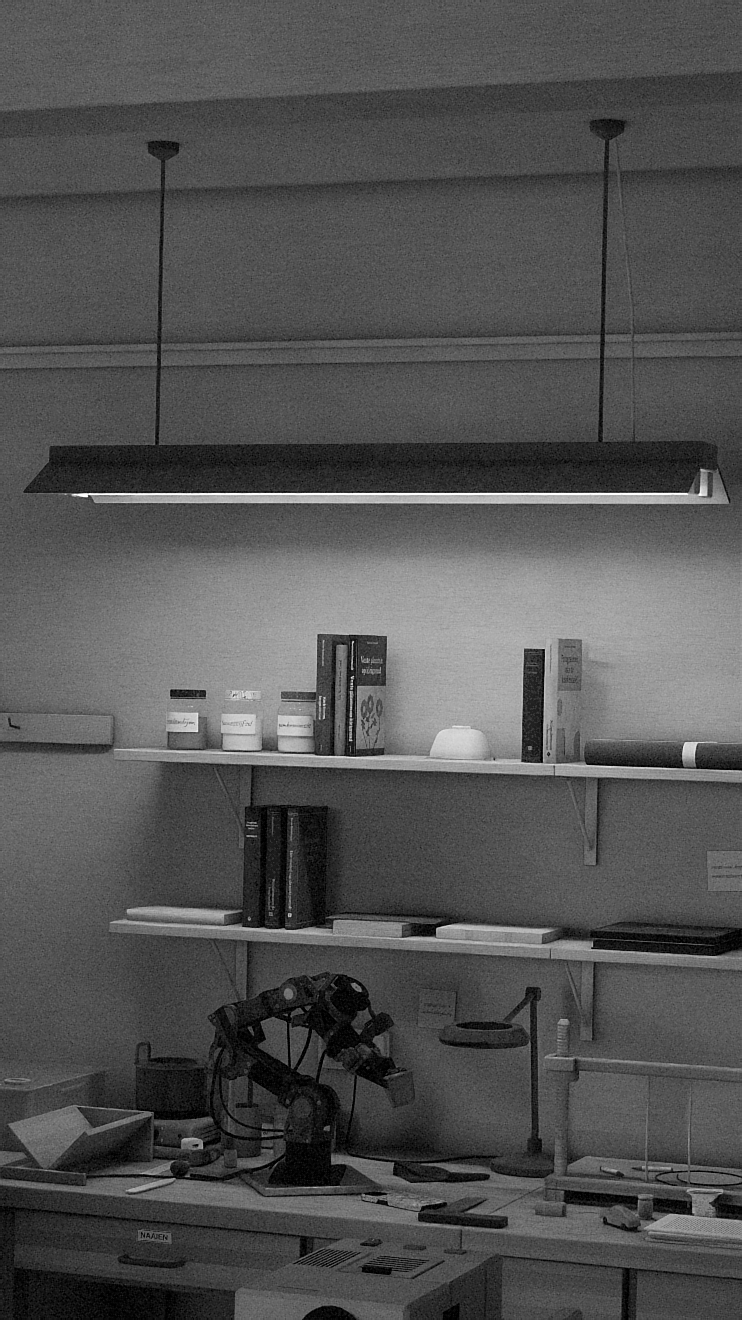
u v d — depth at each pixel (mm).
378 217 5801
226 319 5919
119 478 5331
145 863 5976
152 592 5975
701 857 5556
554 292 5668
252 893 5669
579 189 5651
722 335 5523
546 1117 5664
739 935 5494
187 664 5945
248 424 5900
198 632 5937
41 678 6065
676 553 5577
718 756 5313
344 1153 5693
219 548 5921
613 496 5234
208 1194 5225
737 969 5274
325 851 5777
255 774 5889
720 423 5548
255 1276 5124
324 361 5826
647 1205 5072
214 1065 5407
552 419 5668
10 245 6098
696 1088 5556
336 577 5829
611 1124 5616
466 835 5726
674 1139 5571
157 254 5975
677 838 5573
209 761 5652
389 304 5792
